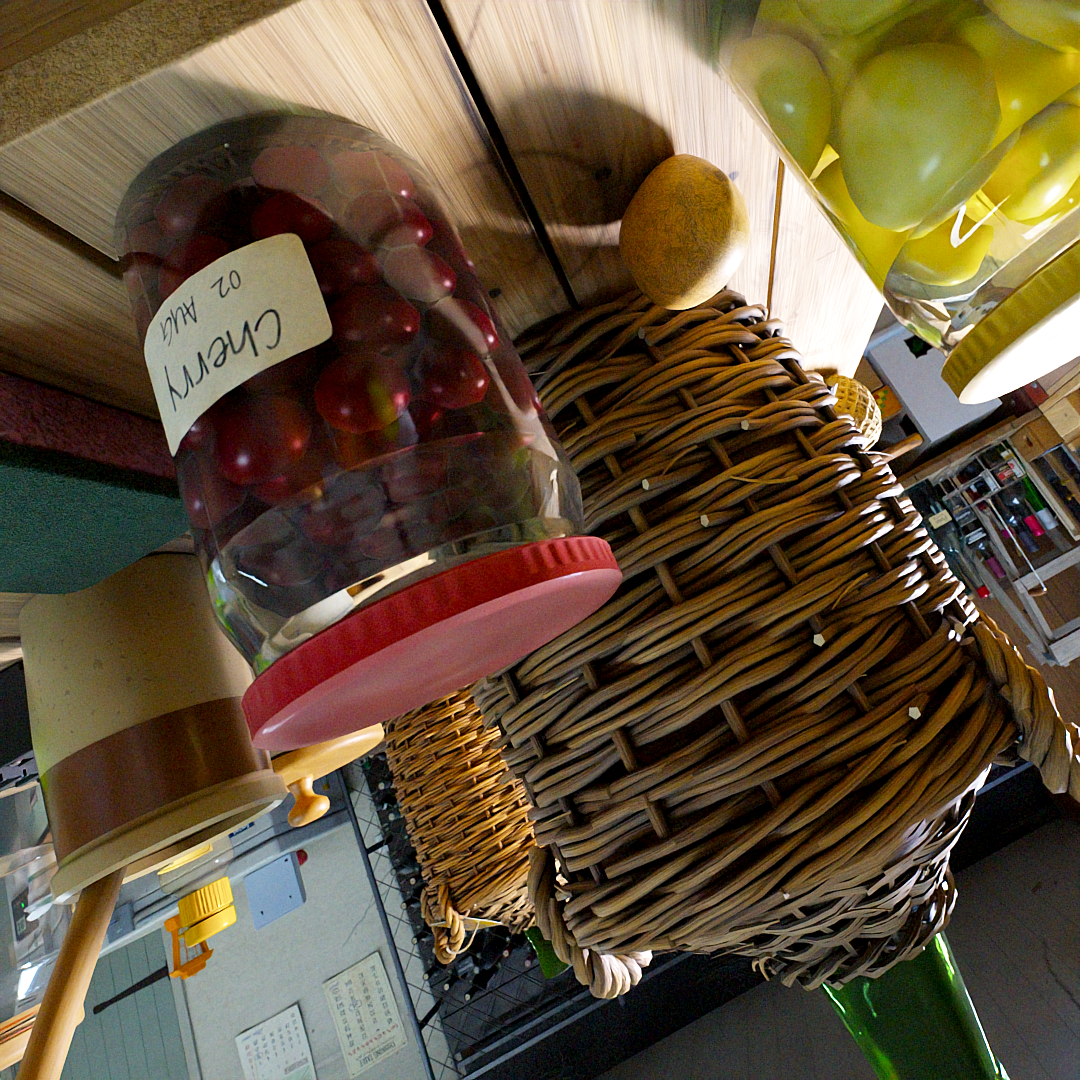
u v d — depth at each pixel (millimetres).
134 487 206
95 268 173
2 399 180
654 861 233
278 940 3298
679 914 207
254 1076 3145
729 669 216
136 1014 3288
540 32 174
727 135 243
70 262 168
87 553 223
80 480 191
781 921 239
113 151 151
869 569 252
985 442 1815
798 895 222
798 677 218
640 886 213
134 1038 3260
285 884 2901
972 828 3062
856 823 199
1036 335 140
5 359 184
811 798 207
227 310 138
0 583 215
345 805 3295
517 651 185
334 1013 3172
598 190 236
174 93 146
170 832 253
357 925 3272
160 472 220
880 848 199
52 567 221
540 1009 3075
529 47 176
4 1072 3276
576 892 255
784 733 210
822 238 346
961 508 1967
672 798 219
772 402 268
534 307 280
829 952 256
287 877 2913
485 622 133
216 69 146
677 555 244
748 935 232
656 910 210
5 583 216
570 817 241
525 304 275
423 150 188
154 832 252
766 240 321
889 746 209
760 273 348
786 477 252
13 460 174
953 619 248
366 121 173
